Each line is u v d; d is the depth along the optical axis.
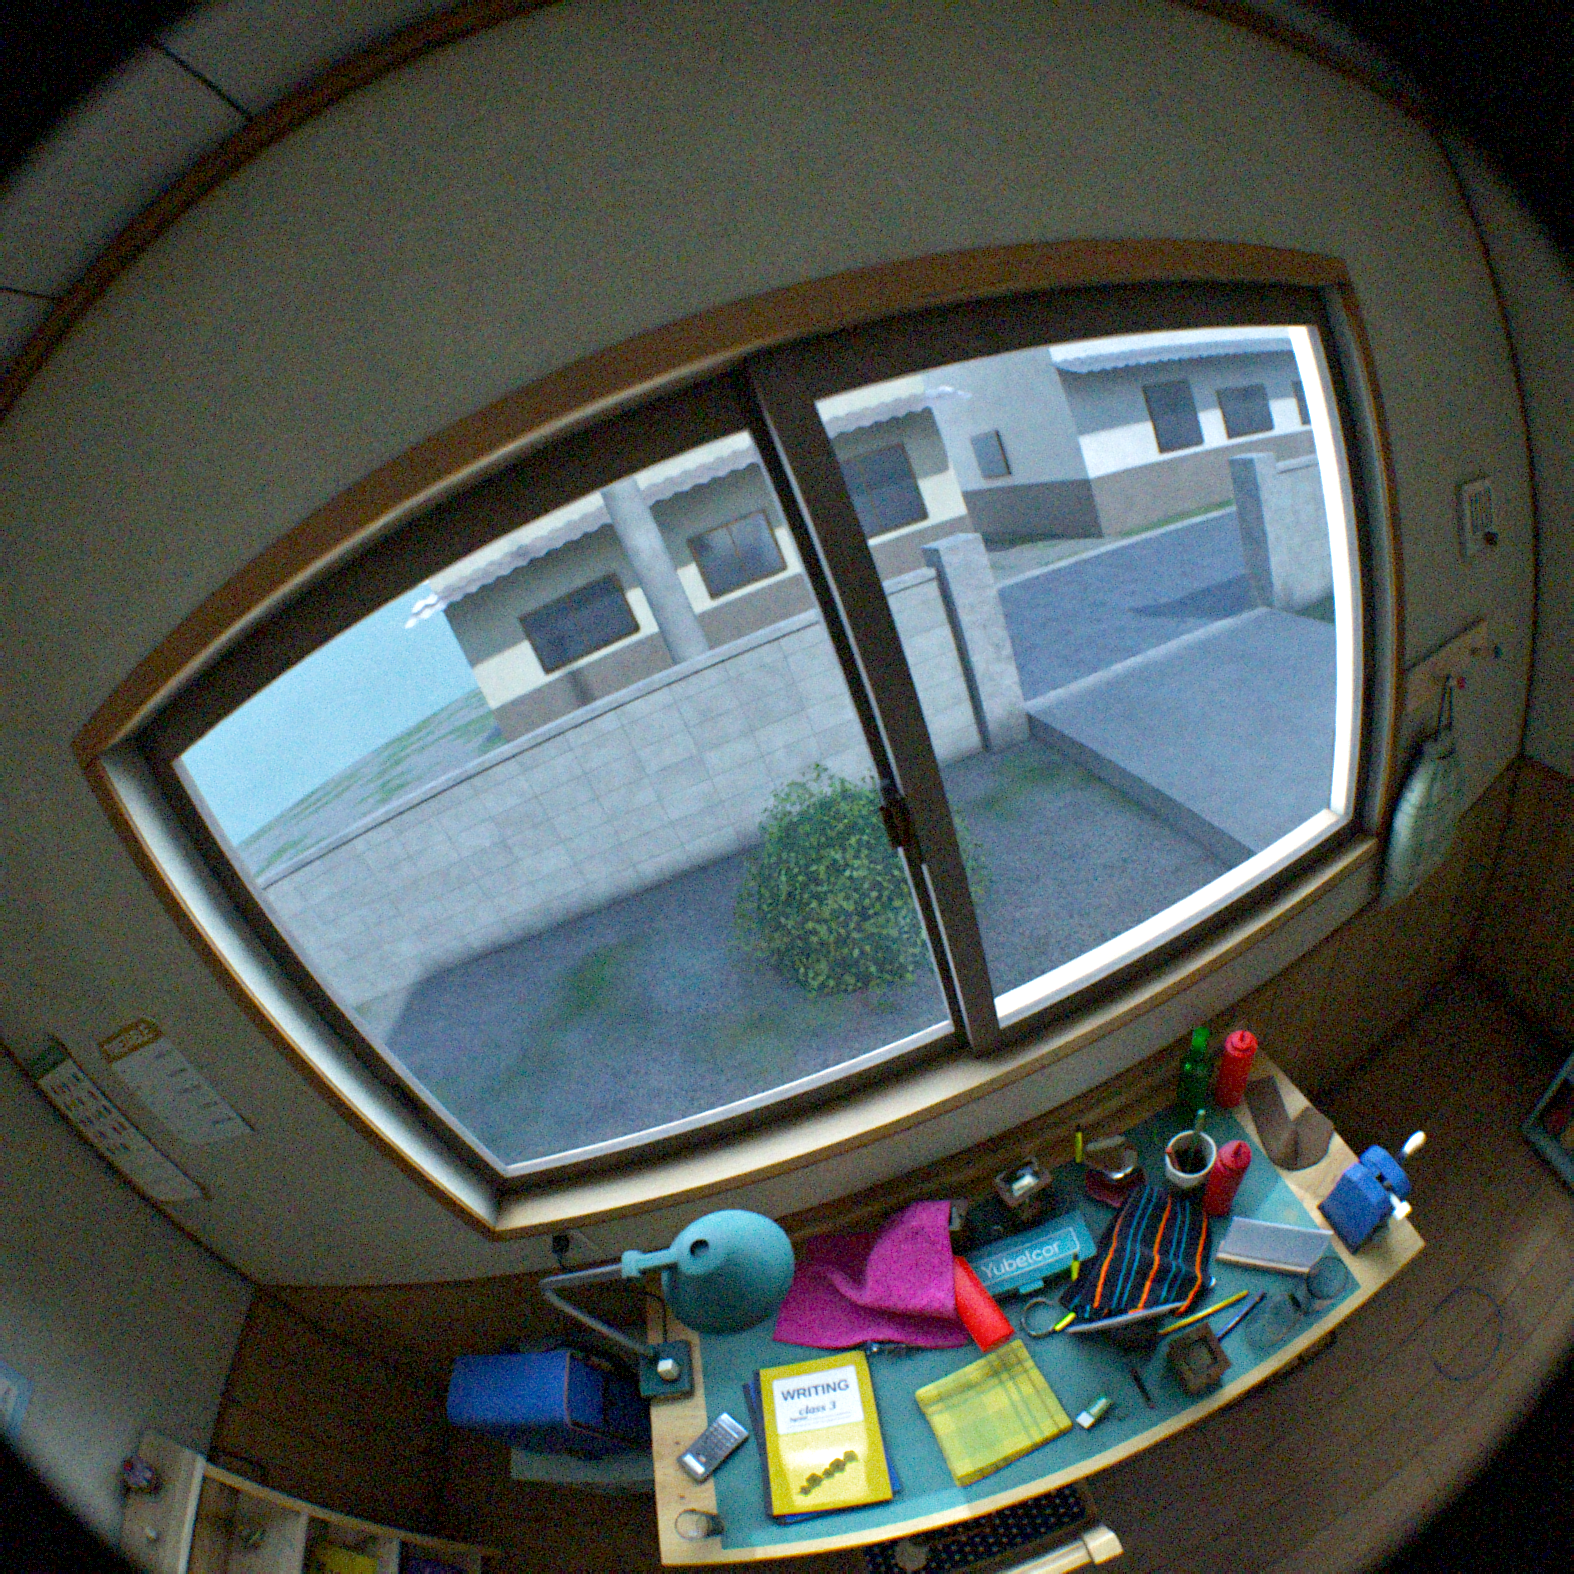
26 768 0.463
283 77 0.188
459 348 0.414
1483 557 0.605
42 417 0.304
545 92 0.304
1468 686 0.718
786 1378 0.728
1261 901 0.855
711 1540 0.498
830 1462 0.580
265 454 0.414
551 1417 0.689
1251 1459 0.561
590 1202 0.888
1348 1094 1.179
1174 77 0.289
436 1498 0.962
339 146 0.284
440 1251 0.919
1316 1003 0.981
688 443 0.538
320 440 0.422
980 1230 0.859
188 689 0.544
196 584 0.447
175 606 0.449
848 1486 0.537
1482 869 0.992
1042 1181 0.794
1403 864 0.764
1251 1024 0.944
